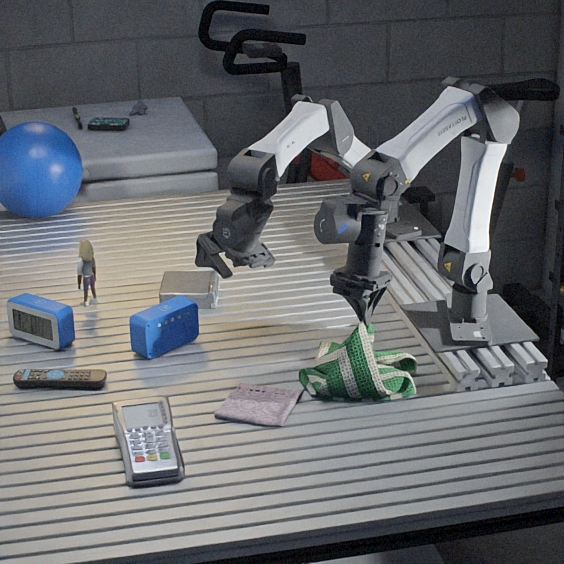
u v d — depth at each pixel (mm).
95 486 1875
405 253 2601
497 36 4130
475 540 3164
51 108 3750
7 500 1848
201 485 1876
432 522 1809
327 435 2005
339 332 2344
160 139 3445
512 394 2119
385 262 2543
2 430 2026
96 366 2229
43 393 2140
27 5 3714
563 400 2103
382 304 2458
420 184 4279
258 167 2213
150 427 1947
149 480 1870
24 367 2228
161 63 3889
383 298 2480
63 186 2818
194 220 2881
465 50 4122
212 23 3878
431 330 2241
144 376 2194
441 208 4336
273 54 3577
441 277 2529
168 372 2206
